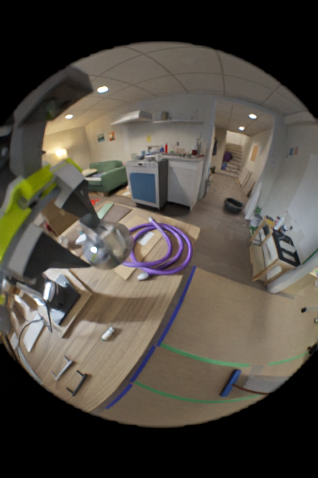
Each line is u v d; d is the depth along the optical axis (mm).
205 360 499
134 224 531
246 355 433
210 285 1000
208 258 1235
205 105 951
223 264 1164
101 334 208
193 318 787
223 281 1015
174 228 488
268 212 1342
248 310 752
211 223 1692
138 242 450
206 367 448
